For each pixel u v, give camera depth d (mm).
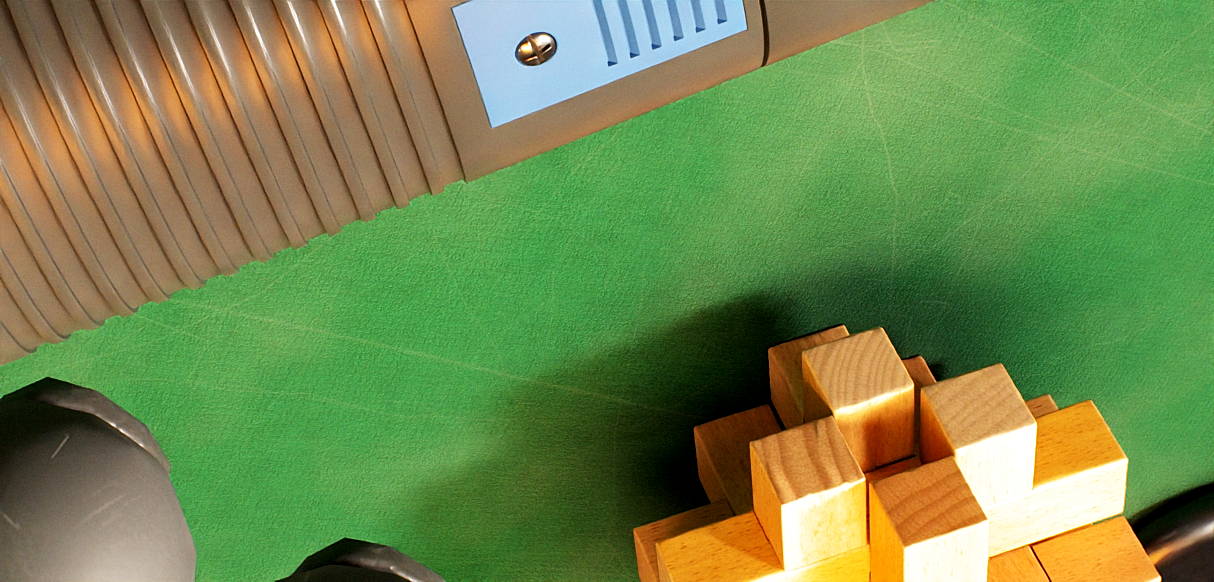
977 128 422
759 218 420
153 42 215
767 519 411
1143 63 425
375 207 238
